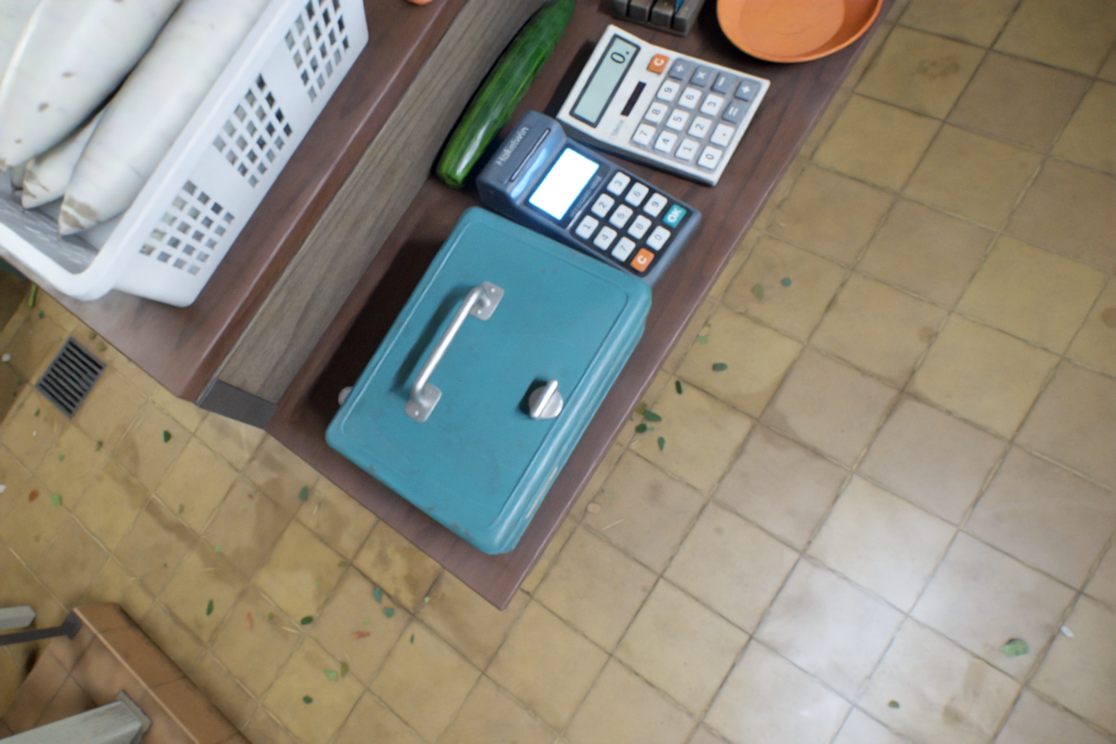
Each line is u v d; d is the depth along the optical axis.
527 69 0.626
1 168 0.416
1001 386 1.230
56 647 1.520
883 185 1.381
